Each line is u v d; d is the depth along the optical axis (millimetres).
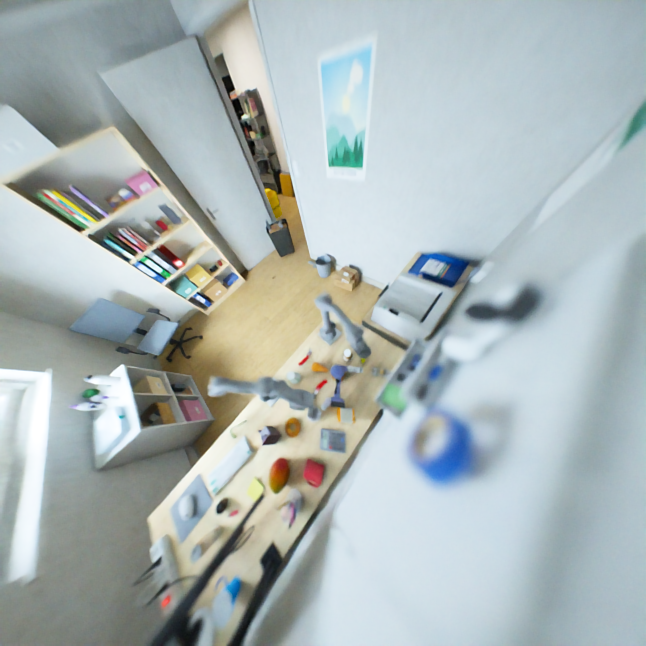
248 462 906
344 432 861
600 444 142
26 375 1224
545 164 735
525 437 177
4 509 809
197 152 1693
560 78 593
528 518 134
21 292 1451
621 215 293
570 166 700
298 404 732
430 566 178
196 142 1651
